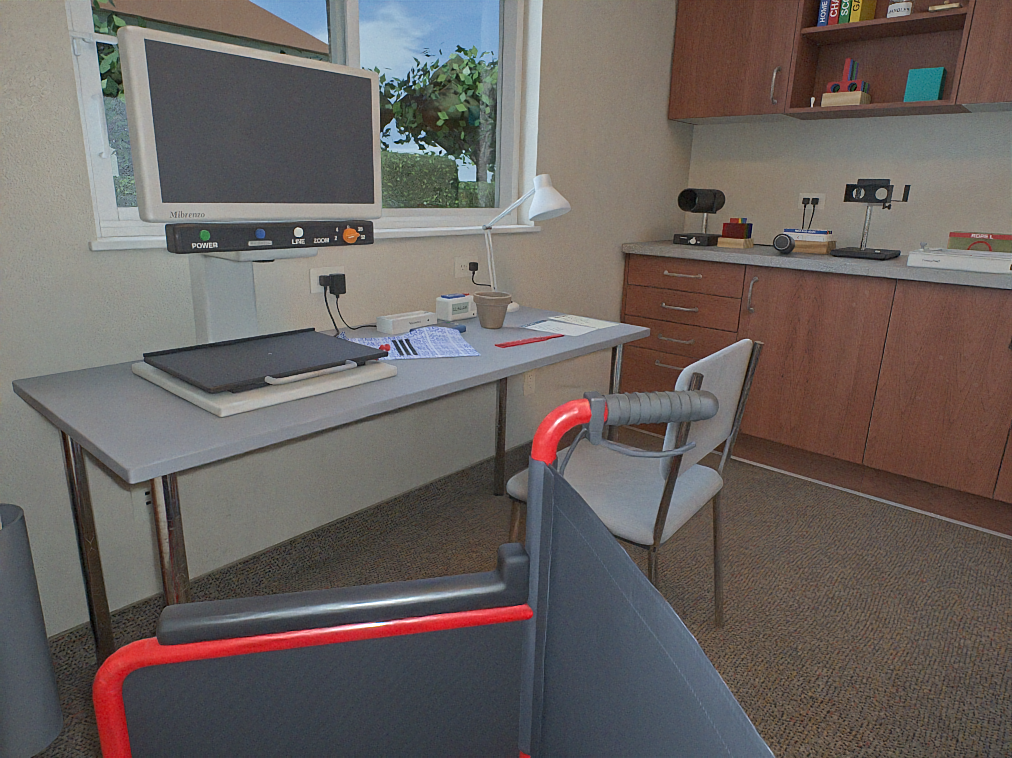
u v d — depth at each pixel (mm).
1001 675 1625
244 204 1196
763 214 3140
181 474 1655
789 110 2702
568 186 2615
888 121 2735
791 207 3050
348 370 1383
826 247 2704
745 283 2675
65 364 1413
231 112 1145
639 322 3036
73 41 1375
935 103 2375
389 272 2024
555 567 641
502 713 728
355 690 677
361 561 2037
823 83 2840
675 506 1470
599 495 1506
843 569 2070
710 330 2812
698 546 2181
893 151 2743
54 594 1488
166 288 1538
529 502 661
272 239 1237
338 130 1309
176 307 1564
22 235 1311
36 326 1359
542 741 705
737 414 1598
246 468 1789
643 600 459
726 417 1546
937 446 2327
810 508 2472
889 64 2669
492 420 2548
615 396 652
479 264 2319
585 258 2804
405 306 2100
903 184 2741
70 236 1373
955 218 2645
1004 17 2207
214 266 1412
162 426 1099
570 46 2454
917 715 1490
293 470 1905
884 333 2372
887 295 2344
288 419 1149
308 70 1237
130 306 1487
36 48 1268
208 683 637
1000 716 1494
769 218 3125
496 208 2526
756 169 3123
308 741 681
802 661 1653
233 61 1131
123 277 1464
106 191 1488
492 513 2363
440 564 2033
